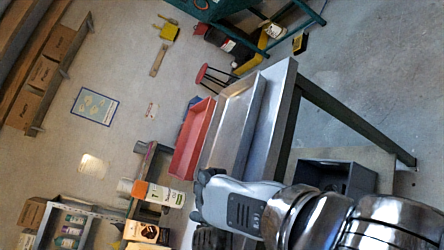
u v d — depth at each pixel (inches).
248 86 26.47
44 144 82.48
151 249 22.86
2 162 74.65
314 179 42.05
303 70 75.56
